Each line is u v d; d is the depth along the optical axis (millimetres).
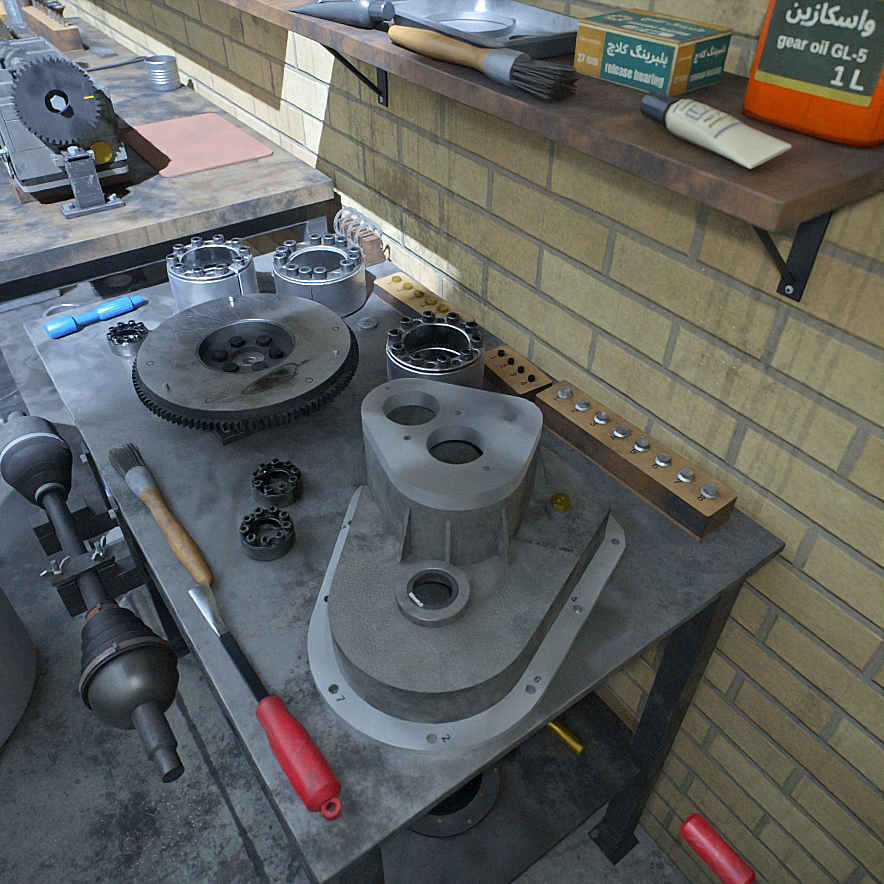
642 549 745
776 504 779
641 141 501
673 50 557
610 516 768
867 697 776
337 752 582
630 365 881
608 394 934
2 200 1197
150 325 1060
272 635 663
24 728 1428
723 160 475
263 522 749
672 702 944
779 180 450
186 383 831
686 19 612
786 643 843
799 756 896
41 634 1590
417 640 595
